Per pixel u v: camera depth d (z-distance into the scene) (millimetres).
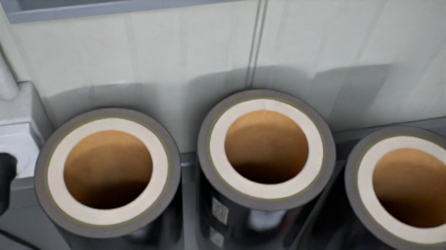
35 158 478
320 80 553
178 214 476
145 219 410
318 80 553
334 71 543
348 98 600
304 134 460
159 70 485
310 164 443
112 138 464
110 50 447
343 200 440
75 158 454
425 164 469
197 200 521
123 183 552
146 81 497
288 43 485
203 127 457
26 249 628
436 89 620
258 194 427
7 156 459
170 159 439
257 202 423
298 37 480
